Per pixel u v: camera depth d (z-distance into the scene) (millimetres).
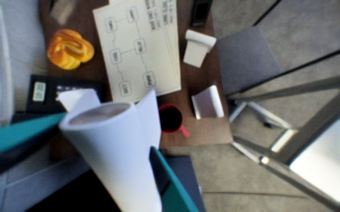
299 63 953
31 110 301
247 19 1037
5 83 310
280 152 342
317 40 952
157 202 57
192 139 307
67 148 357
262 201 910
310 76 936
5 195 293
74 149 354
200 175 983
